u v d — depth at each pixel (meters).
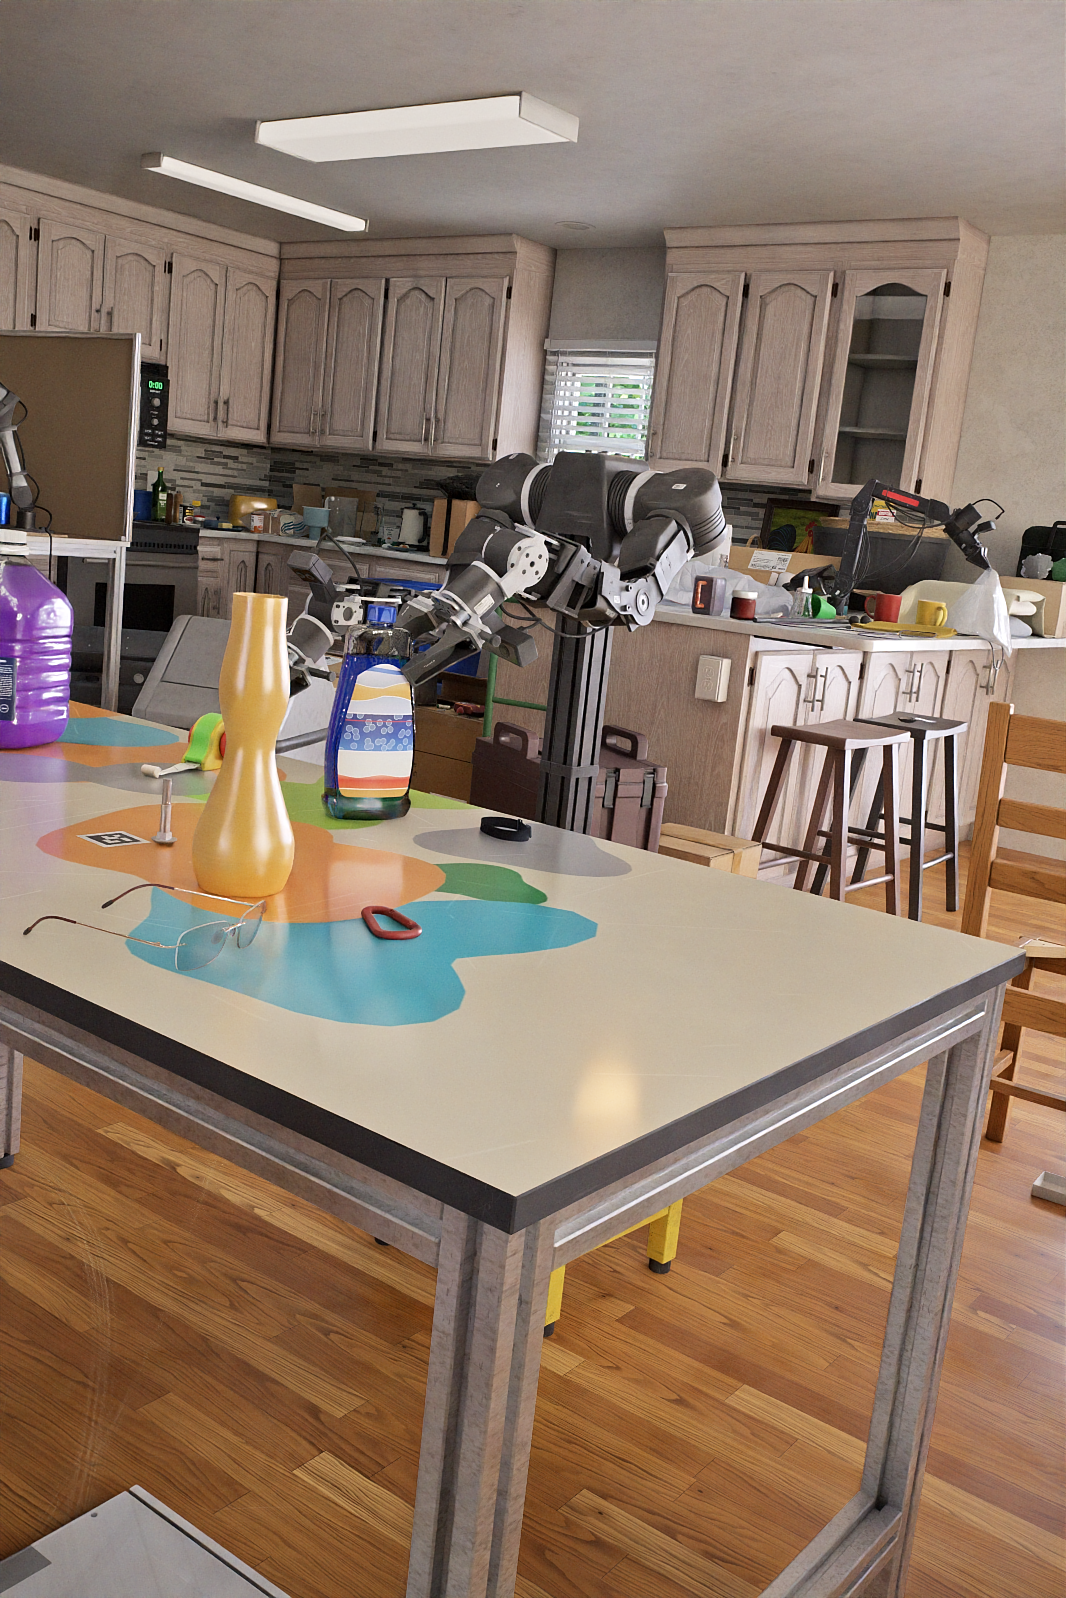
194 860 1.283
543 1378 1.988
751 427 6.244
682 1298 2.233
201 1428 1.808
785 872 4.617
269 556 7.693
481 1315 0.805
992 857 2.505
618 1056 0.988
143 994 1.012
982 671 5.660
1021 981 2.908
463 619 1.619
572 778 2.124
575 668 2.112
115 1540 1.580
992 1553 1.730
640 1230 2.436
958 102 4.230
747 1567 1.663
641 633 4.397
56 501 5.424
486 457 7.114
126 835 1.452
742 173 5.311
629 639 4.424
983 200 5.339
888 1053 1.203
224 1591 1.524
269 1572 1.579
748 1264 2.359
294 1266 2.209
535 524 2.131
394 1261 2.254
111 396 5.203
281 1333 2.030
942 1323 1.428
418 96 4.750
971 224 5.732
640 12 3.764
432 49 4.247
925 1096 1.389
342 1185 0.875
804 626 4.299
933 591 5.048
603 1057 0.983
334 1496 1.710
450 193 6.160
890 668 4.978
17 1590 1.496
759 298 6.172
